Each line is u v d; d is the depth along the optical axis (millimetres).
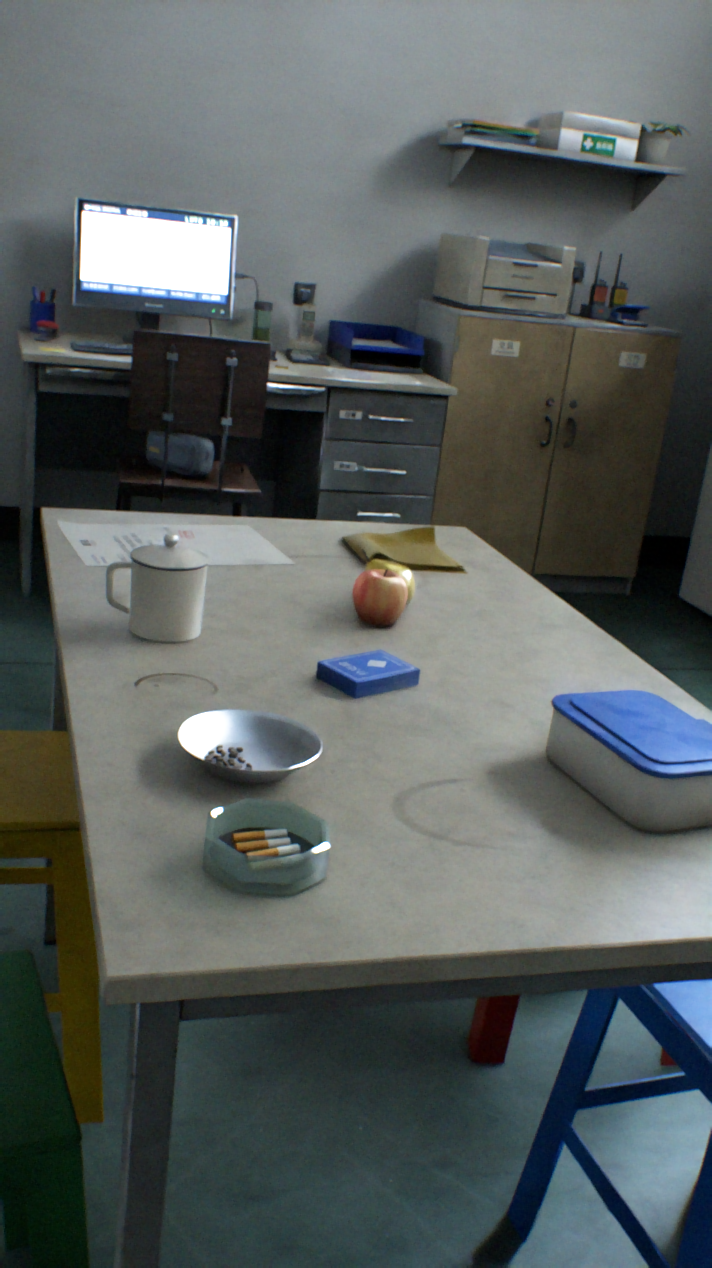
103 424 4193
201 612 1363
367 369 4053
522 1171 1568
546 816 1044
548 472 4271
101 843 913
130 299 3913
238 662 1310
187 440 3439
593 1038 1442
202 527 1831
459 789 1074
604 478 4340
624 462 4339
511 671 1384
